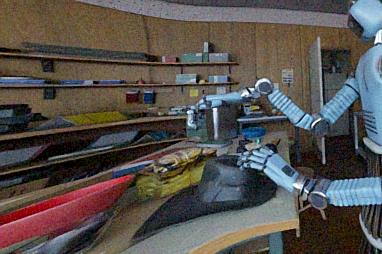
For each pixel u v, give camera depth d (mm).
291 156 3721
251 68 3744
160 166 733
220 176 632
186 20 3386
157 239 550
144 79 3190
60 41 3082
